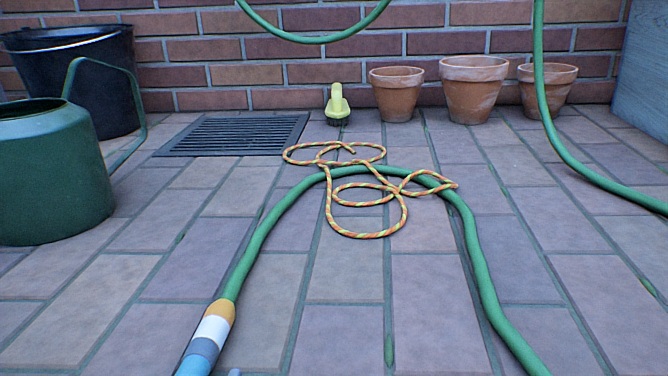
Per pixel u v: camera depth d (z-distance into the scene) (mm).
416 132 1060
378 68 1157
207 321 449
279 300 522
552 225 655
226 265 592
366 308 506
